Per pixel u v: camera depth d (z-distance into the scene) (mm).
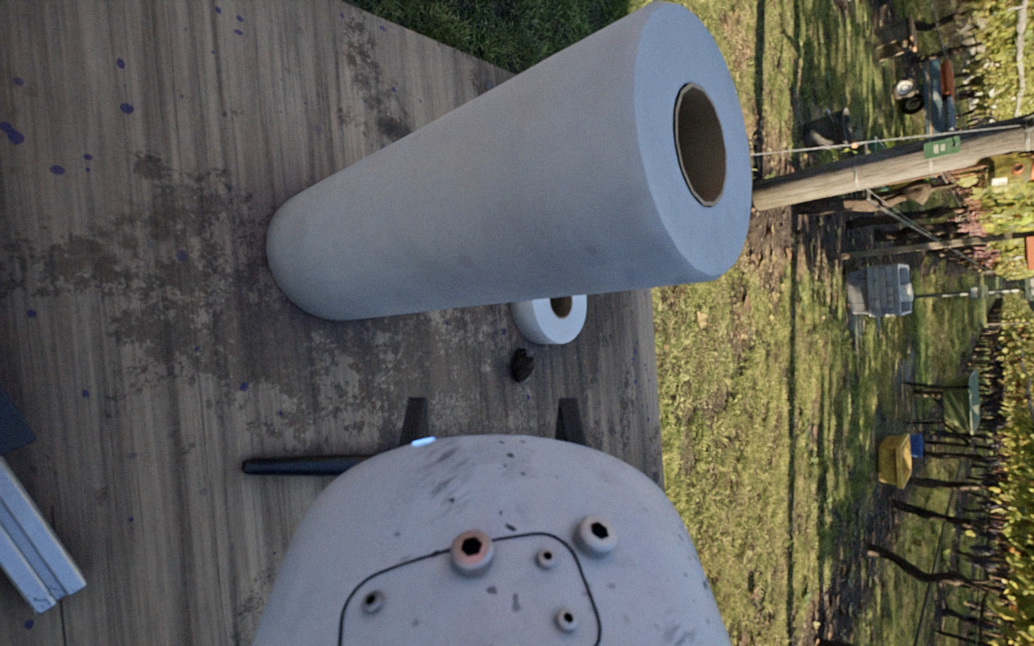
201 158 308
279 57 343
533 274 198
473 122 191
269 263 329
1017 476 5271
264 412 328
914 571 3983
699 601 74
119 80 280
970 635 11178
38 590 235
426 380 420
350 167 275
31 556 236
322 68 365
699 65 176
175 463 293
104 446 270
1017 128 1893
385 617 62
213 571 305
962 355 13505
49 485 254
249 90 329
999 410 8450
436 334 429
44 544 237
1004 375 11458
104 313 272
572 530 73
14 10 251
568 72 160
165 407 290
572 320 515
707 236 175
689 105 184
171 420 292
